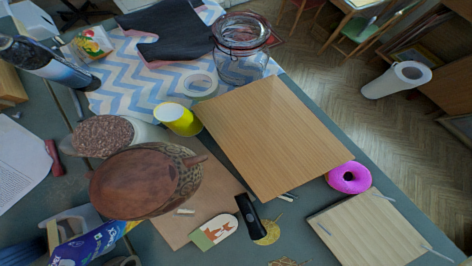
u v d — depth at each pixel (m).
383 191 0.343
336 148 0.294
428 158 1.104
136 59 0.433
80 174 0.352
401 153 1.113
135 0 1.099
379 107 1.208
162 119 0.273
